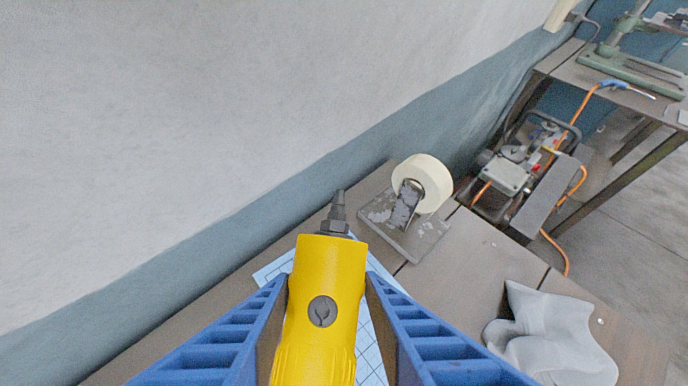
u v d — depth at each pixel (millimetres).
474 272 479
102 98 204
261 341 85
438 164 412
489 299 451
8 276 231
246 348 77
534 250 1452
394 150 676
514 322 396
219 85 262
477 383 69
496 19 640
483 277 474
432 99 654
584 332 422
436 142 893
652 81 1115
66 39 173
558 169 897
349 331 127
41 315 273
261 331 89
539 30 971
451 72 638
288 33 281
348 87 402
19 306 252
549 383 368
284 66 301
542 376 374
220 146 304
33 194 209
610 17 1349
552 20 943
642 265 1441
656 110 1031
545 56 1340
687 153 2087
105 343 361
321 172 491
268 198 425
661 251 1506
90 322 322
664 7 1221
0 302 238
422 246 486
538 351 360
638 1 1097
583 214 1341
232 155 324
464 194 913
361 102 449
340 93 397
